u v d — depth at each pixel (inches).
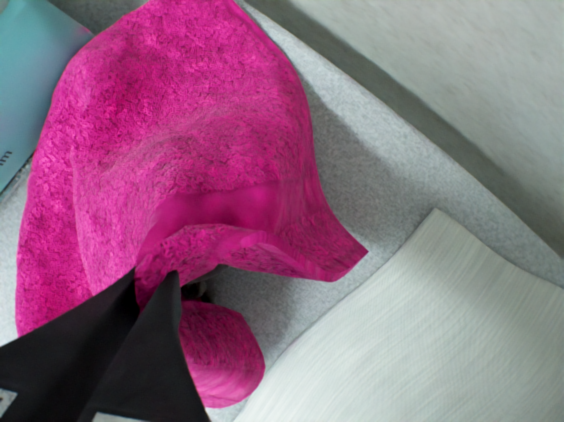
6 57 7.56
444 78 11.44
